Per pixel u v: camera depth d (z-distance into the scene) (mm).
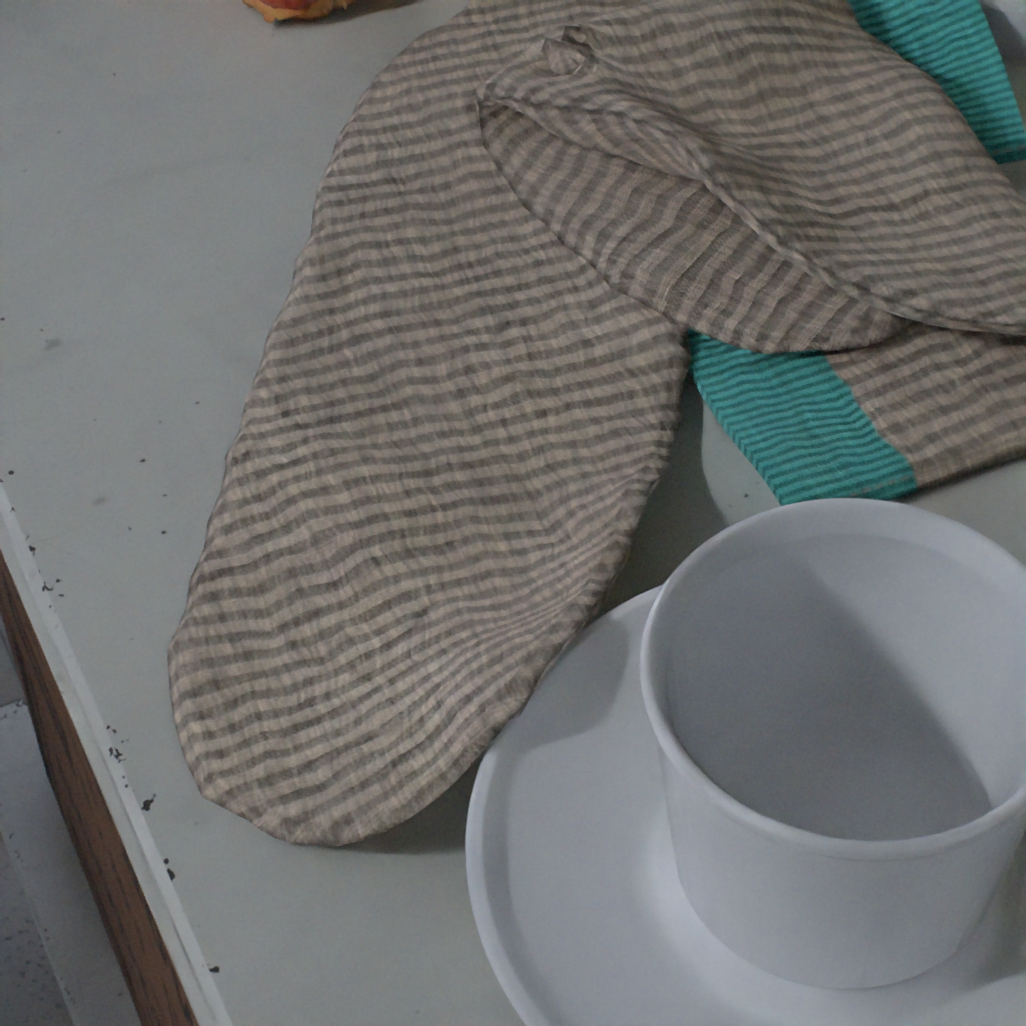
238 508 472
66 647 458
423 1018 405
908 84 525
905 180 507
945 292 478
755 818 350
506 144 526
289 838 421
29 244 528
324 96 558
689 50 526
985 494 475
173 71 565
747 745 413
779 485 469
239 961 413
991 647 388
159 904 459
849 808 405
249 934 416
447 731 418
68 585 467
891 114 519
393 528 463
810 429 480
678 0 533
